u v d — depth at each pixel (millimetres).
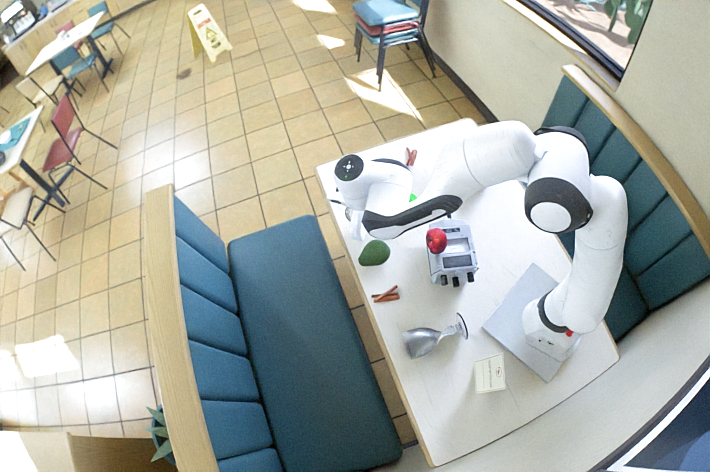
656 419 274
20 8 3706
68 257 2197
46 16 4251
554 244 1066
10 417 1460
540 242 1078
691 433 185
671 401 283
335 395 1164
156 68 3471
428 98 2583
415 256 1116
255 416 1052
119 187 2504
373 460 1015
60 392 1608
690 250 854
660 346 618
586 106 1263
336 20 3435
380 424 1087
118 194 2463
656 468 182
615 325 1116
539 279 998
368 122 2505
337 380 1195
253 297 1409
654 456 206
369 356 1655
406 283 1071
